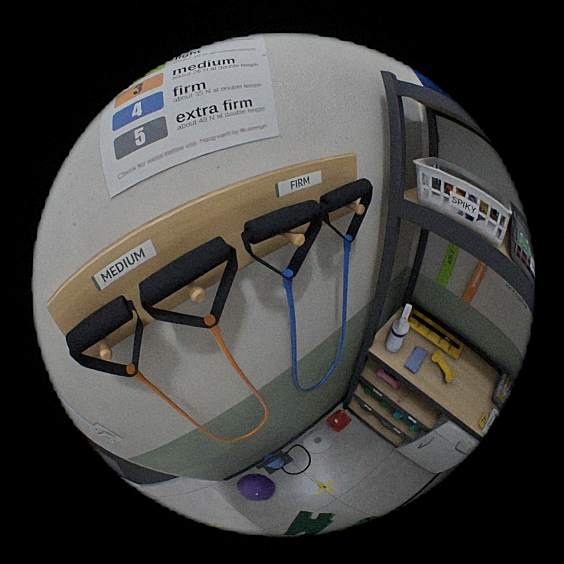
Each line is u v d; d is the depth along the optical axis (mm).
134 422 384
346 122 369
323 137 359
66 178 130
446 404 624
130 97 129
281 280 477
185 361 413
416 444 834
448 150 520
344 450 1218
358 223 441
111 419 330
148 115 174
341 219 506
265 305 483
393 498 751
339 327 779
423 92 230
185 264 250
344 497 908
